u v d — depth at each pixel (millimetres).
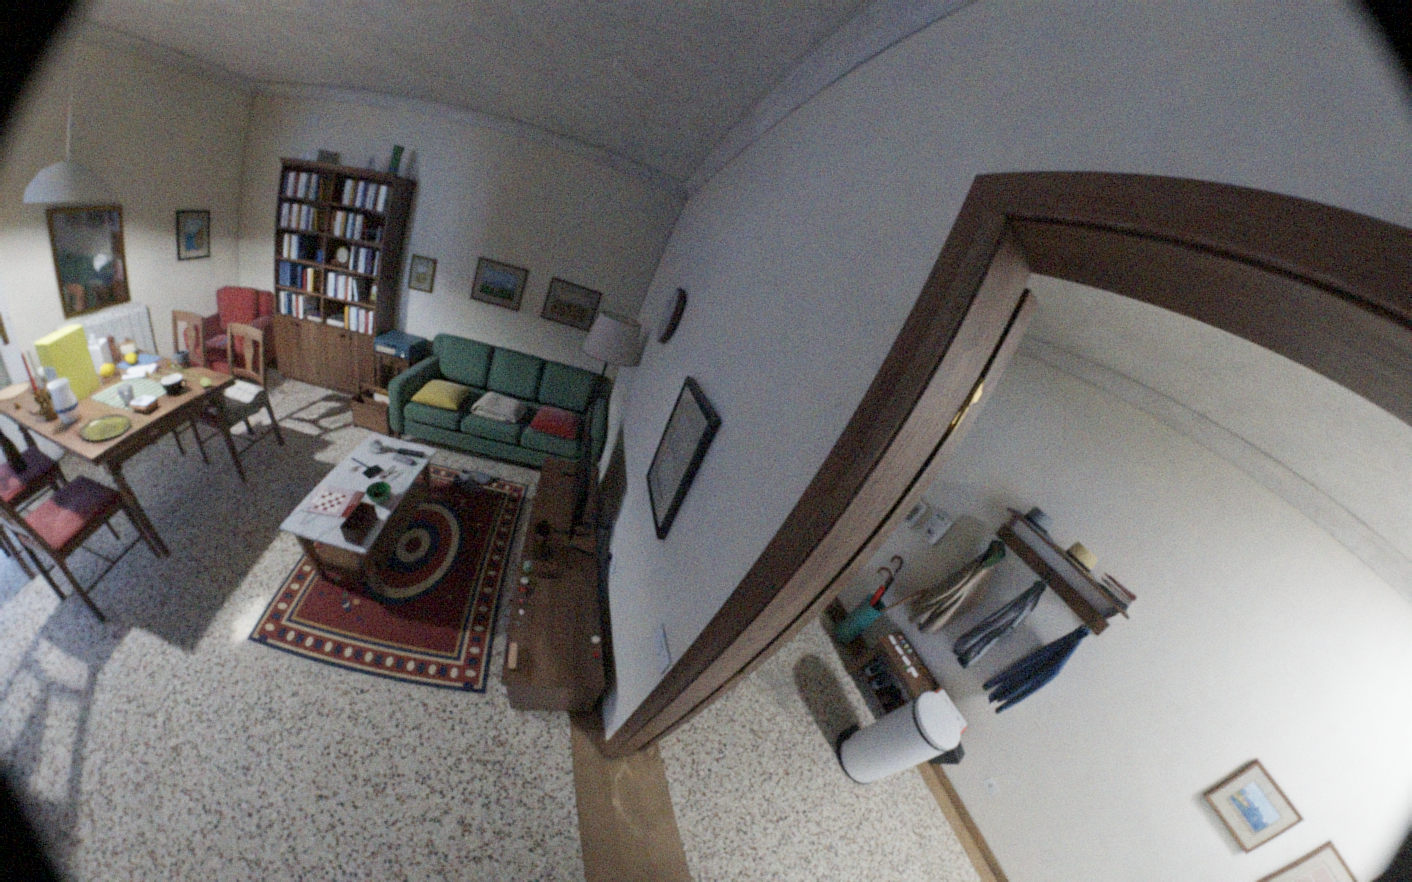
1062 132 141
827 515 385
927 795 1200
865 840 931
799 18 427
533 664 939
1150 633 675
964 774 1197
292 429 1318
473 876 406
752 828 937
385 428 1849
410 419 1868
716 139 1321
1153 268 113
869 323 389
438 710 856
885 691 1824
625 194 2208
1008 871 609
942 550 1969
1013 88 174
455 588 1378
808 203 583
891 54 366
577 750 1027
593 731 1138
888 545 2399
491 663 1175
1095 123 108
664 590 814
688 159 1705
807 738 1473
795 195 642
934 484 2156
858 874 759
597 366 3003
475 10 424
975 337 284
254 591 595
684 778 1089
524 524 2037
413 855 357
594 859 644
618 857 681
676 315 1287
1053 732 899
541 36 627
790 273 596
